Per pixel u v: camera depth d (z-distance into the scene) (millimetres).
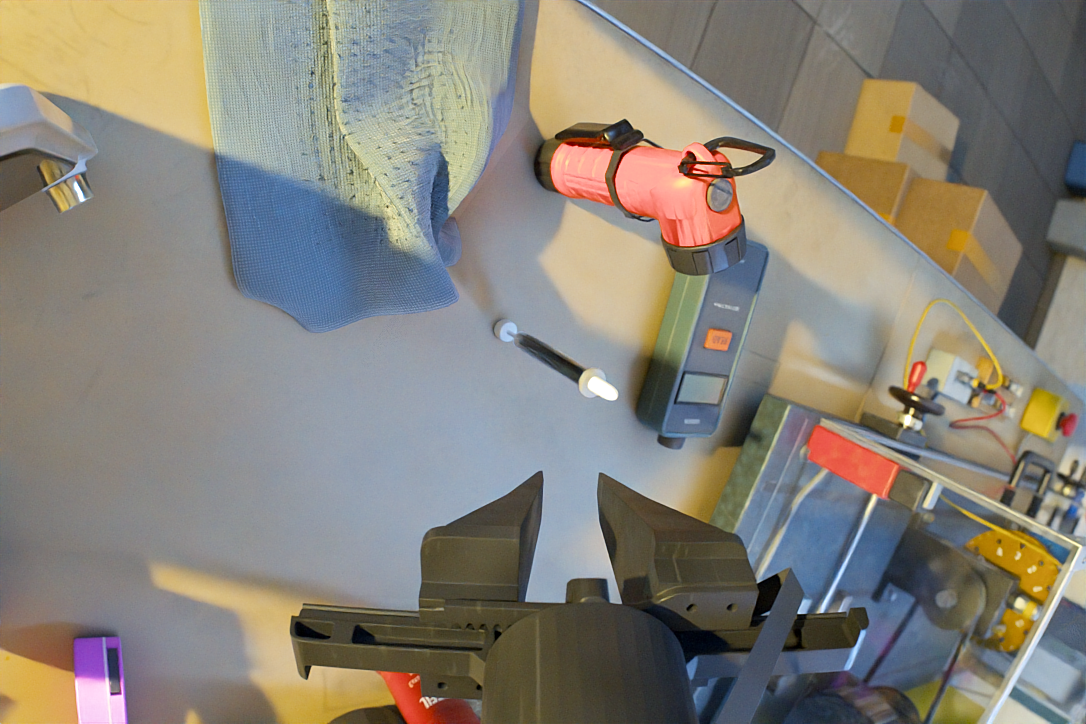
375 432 414
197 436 357
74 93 277
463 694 206
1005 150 2412
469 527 203
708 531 205
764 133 509
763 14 1562
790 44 1637
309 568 418
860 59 1794
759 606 212
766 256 504
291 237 342
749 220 527
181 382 345
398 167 337
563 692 153
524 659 167
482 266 419
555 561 528
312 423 391
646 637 172
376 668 193
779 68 1640
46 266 293
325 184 348
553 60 401
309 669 198
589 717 145
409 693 407
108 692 328
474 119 363
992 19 2127
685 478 579
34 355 300
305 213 344
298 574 415
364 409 406
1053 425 979
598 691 152
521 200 419
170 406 345
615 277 474
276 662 425
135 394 333
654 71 440
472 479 463
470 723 384
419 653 190
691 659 190
